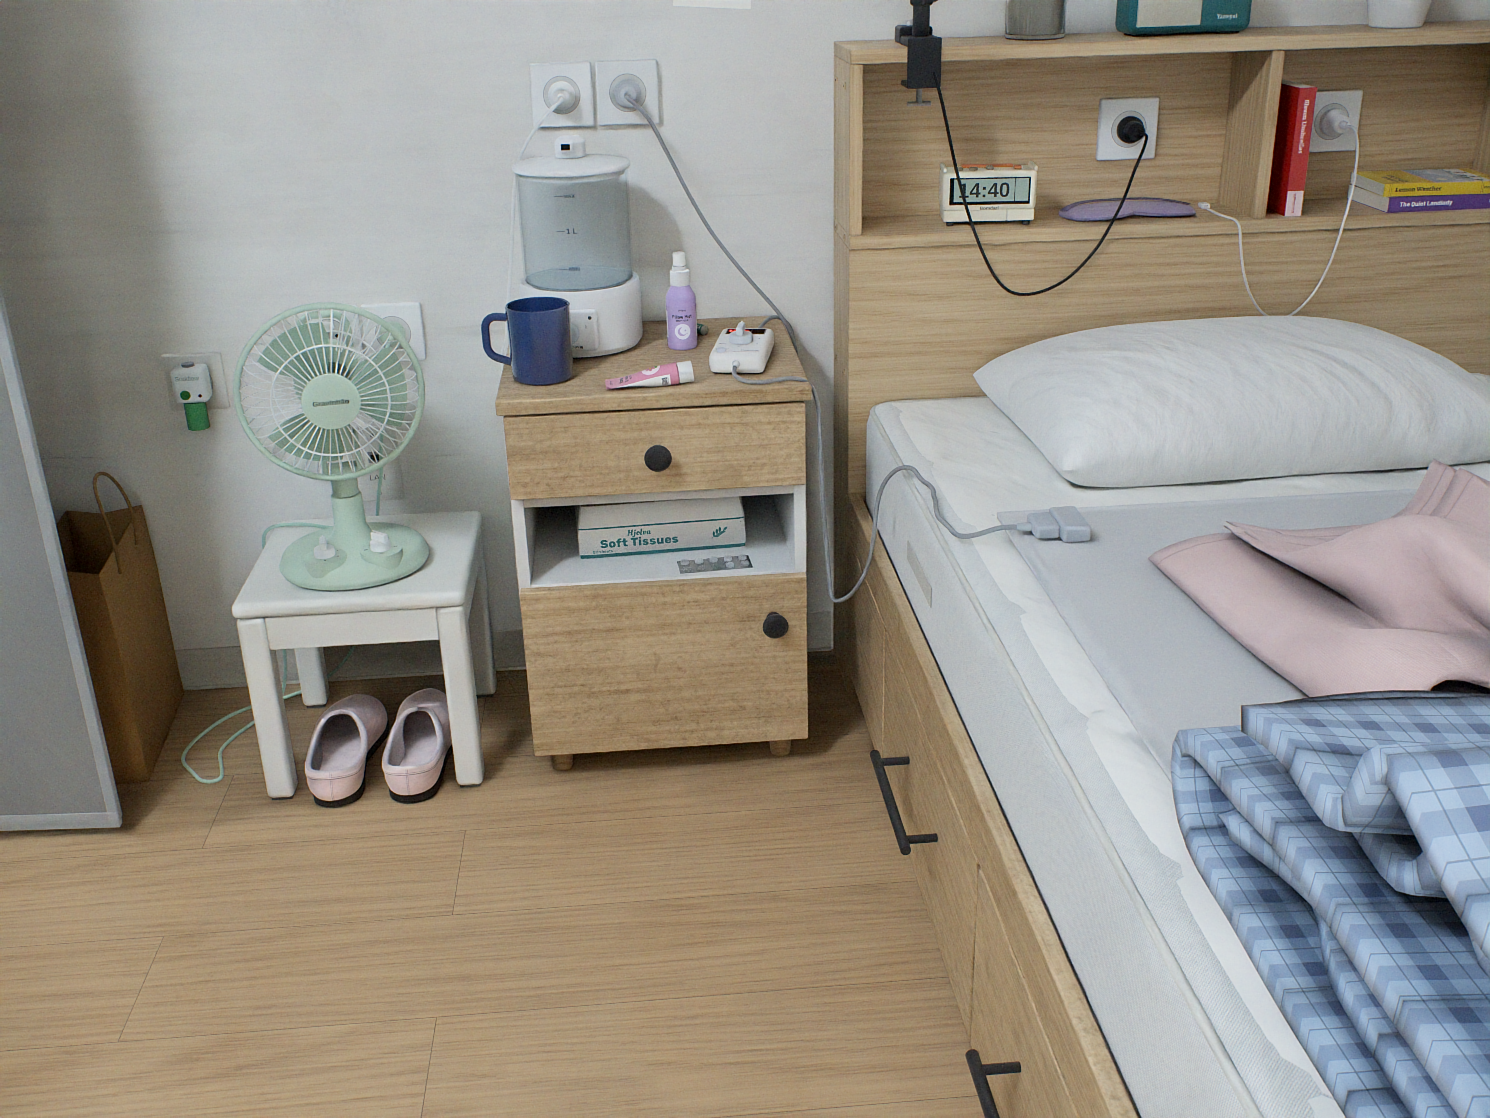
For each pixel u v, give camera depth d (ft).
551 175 6.075
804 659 6.469
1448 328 6.865
